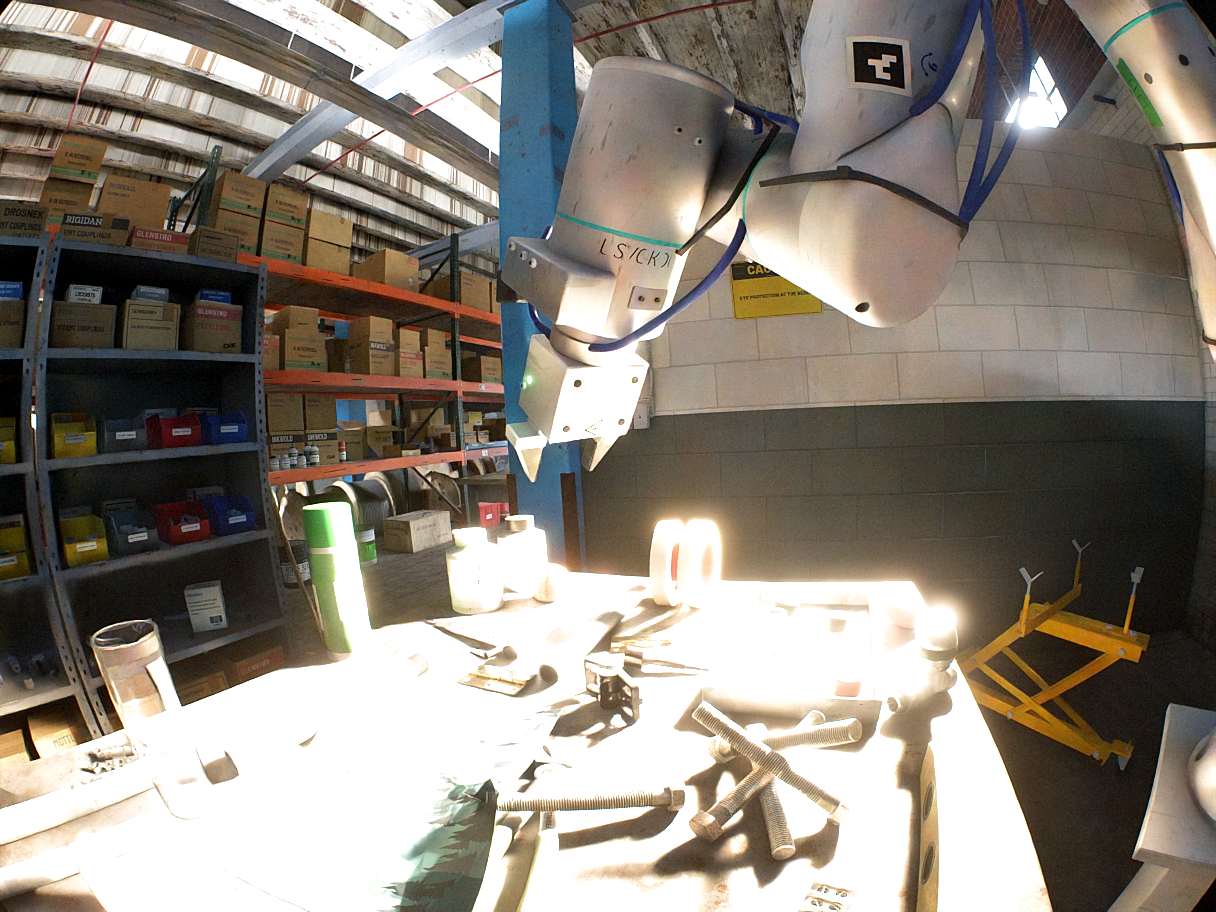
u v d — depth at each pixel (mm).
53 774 161
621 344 323
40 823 97
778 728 365
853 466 1895
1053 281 1404
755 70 3601
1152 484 1224
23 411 686
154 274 1234
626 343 321
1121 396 1293
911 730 315
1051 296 1420
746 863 219
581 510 2414
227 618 1456
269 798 256
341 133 4077
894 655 452
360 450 4762
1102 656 865
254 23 1988
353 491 5065
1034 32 1403
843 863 199
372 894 187
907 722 328
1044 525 1523
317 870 197
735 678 462
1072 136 1185
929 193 175
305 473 3516
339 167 4771
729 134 290
